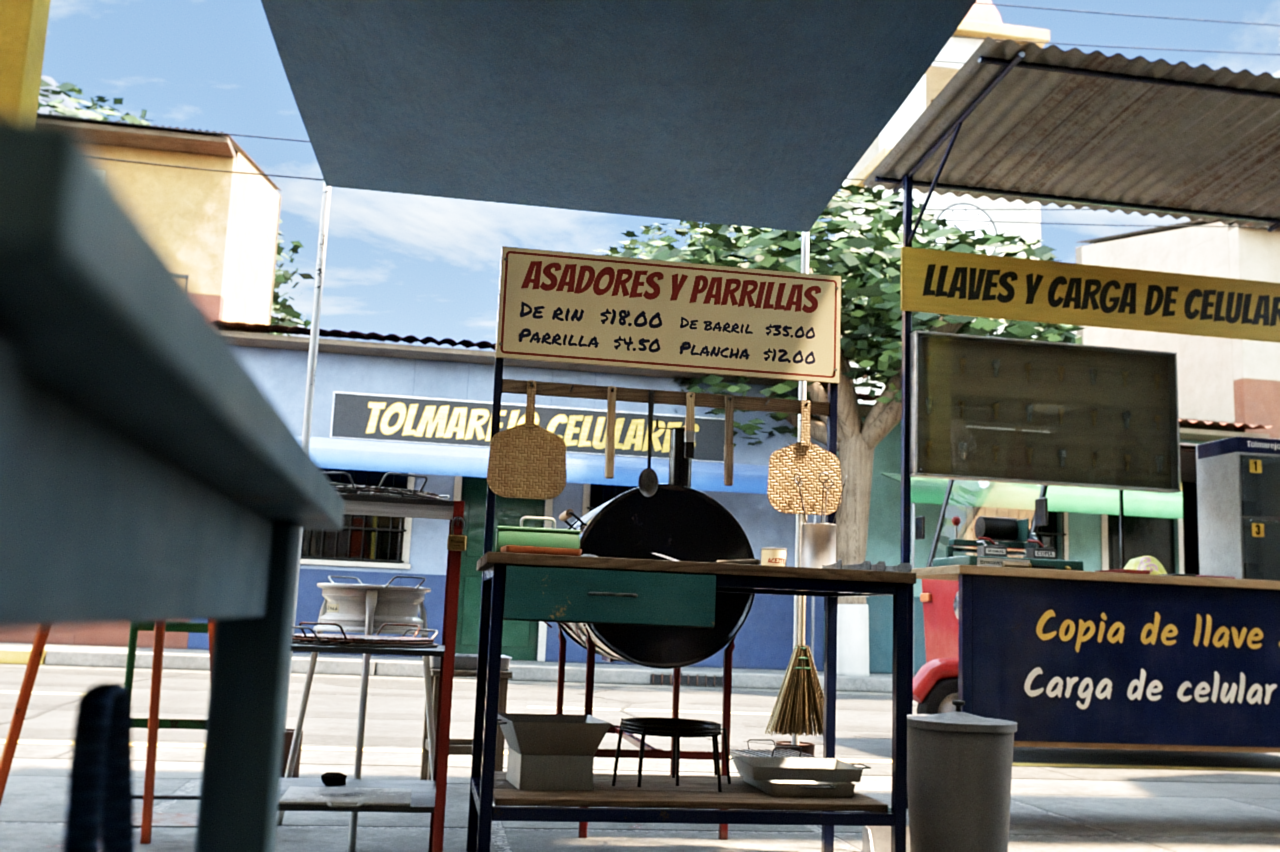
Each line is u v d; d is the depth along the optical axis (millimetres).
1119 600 4231
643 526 3782
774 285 3775
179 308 316
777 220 5133
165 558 528
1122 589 4239
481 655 3443
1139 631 4227
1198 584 4270
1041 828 4176
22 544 340
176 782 4411
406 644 2982
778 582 3068
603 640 3701
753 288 3761
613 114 4243
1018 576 4164
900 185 4981
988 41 3973
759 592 3609
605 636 3712
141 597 488
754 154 4506
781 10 3710
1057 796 5025
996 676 4115
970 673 4101
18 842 3236
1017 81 4220
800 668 4919
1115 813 4606
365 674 3429
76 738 653
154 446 485
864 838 3578
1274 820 4595
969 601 4137
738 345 3726
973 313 4854
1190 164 4791
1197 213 5189
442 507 3005
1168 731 4192
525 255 3652
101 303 252
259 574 832
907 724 3222
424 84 4102
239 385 419
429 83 4091
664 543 3786
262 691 872
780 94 4128
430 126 4380
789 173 4693
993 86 4187
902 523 4700
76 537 392
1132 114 4399
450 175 4760
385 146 4545
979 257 4894
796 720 4884
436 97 4173
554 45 3864
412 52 3926
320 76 4114
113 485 433
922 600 7128
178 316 315
